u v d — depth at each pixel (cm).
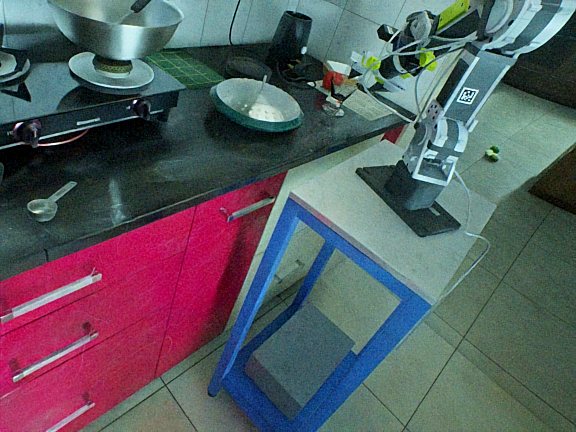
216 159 80.7
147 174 71.4
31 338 65.3
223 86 95.5
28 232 55.0
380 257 67.7
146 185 68.9
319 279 179.3
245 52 138.0
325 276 181.7
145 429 115.2
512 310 193.8
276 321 139.8
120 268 70.6
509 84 572.6
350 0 136.0
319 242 149.2
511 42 61.6
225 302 118.5
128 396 110.9
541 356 175.7
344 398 84.0
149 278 79.6
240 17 136.5
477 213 87.2
